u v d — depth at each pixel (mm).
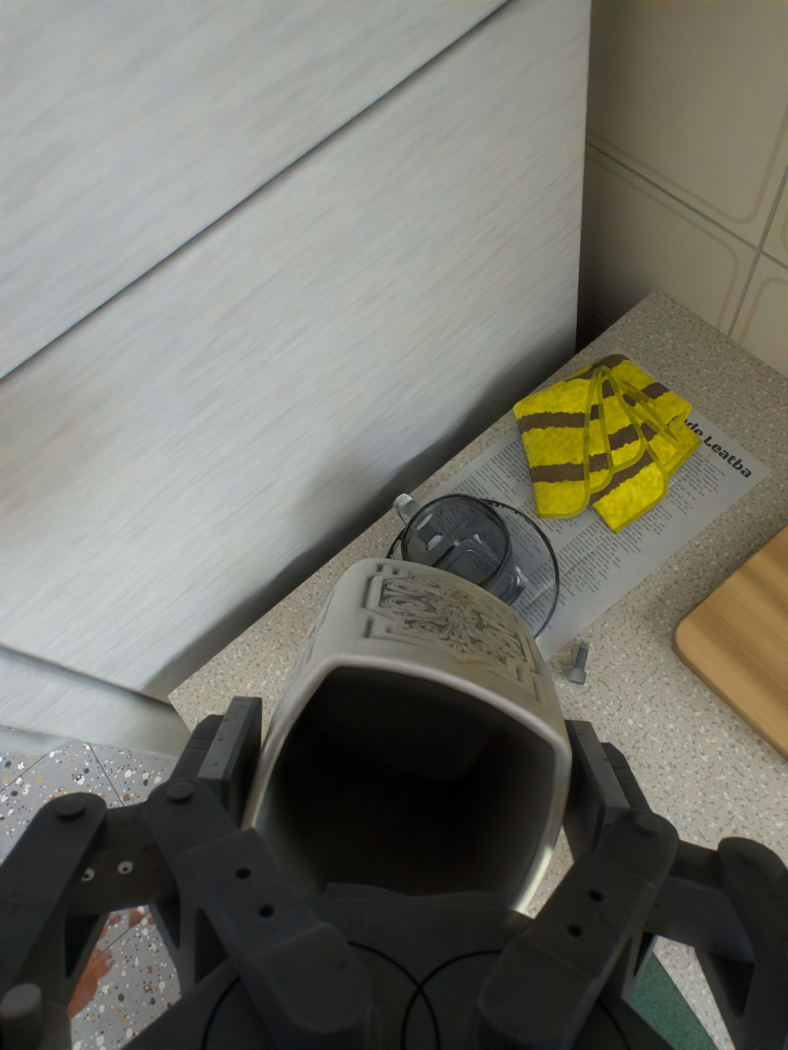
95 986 1359
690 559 559
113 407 393
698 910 141
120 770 1508
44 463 390
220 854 122
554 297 615
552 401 594
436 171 428
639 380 604
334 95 351
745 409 598
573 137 488
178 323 383
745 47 440
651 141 548
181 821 136
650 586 556
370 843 215
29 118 276
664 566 560
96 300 344
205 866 119
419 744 270
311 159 370
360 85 357
